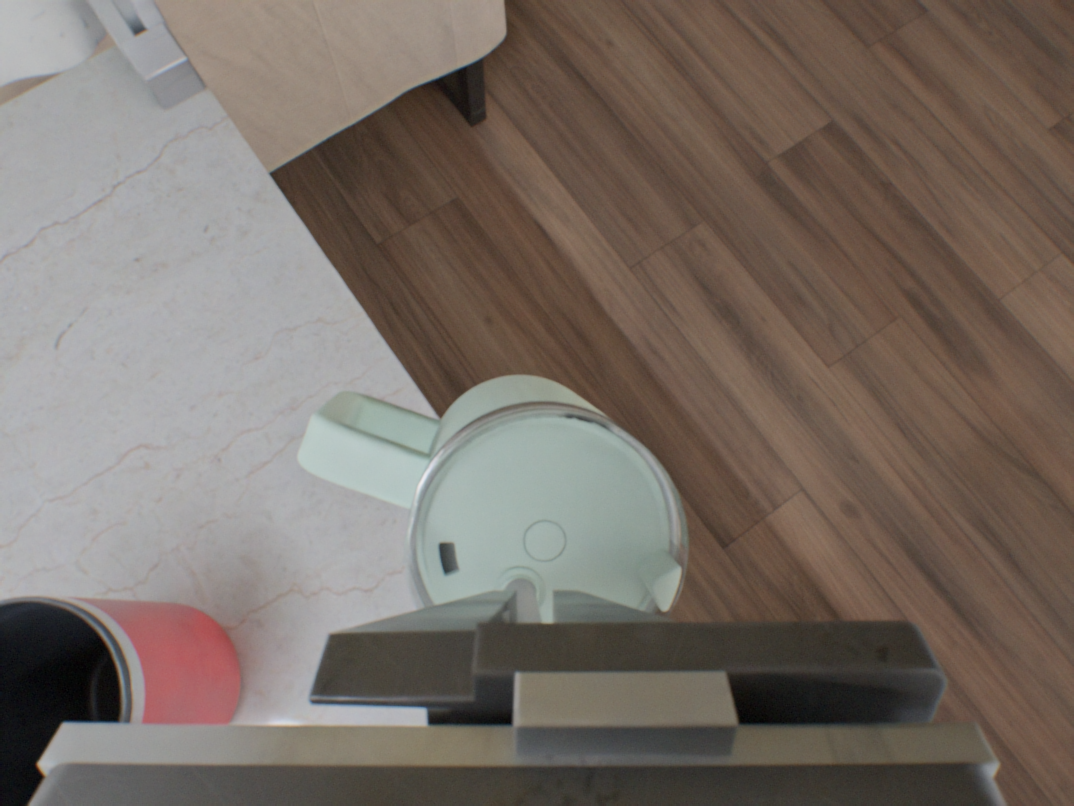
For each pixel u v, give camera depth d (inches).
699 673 3.10
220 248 20.94
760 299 57.36
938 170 61.00
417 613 4.64
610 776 2.91
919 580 51.81
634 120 61.48
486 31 50.38
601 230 58.60
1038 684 50.09
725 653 3.19
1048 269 58.80
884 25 64.94
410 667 3.38
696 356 55.93
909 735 3.05
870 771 2.90
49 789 2.90
